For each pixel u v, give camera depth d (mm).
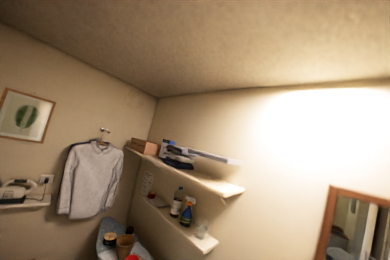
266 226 715
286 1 385
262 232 719
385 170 483
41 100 990
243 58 700
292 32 479
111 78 1369
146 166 1635
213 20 521
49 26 753
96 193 1236
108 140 1425
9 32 819
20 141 929
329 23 407
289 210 667
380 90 540
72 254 1239
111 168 1315
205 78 1018
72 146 1122
